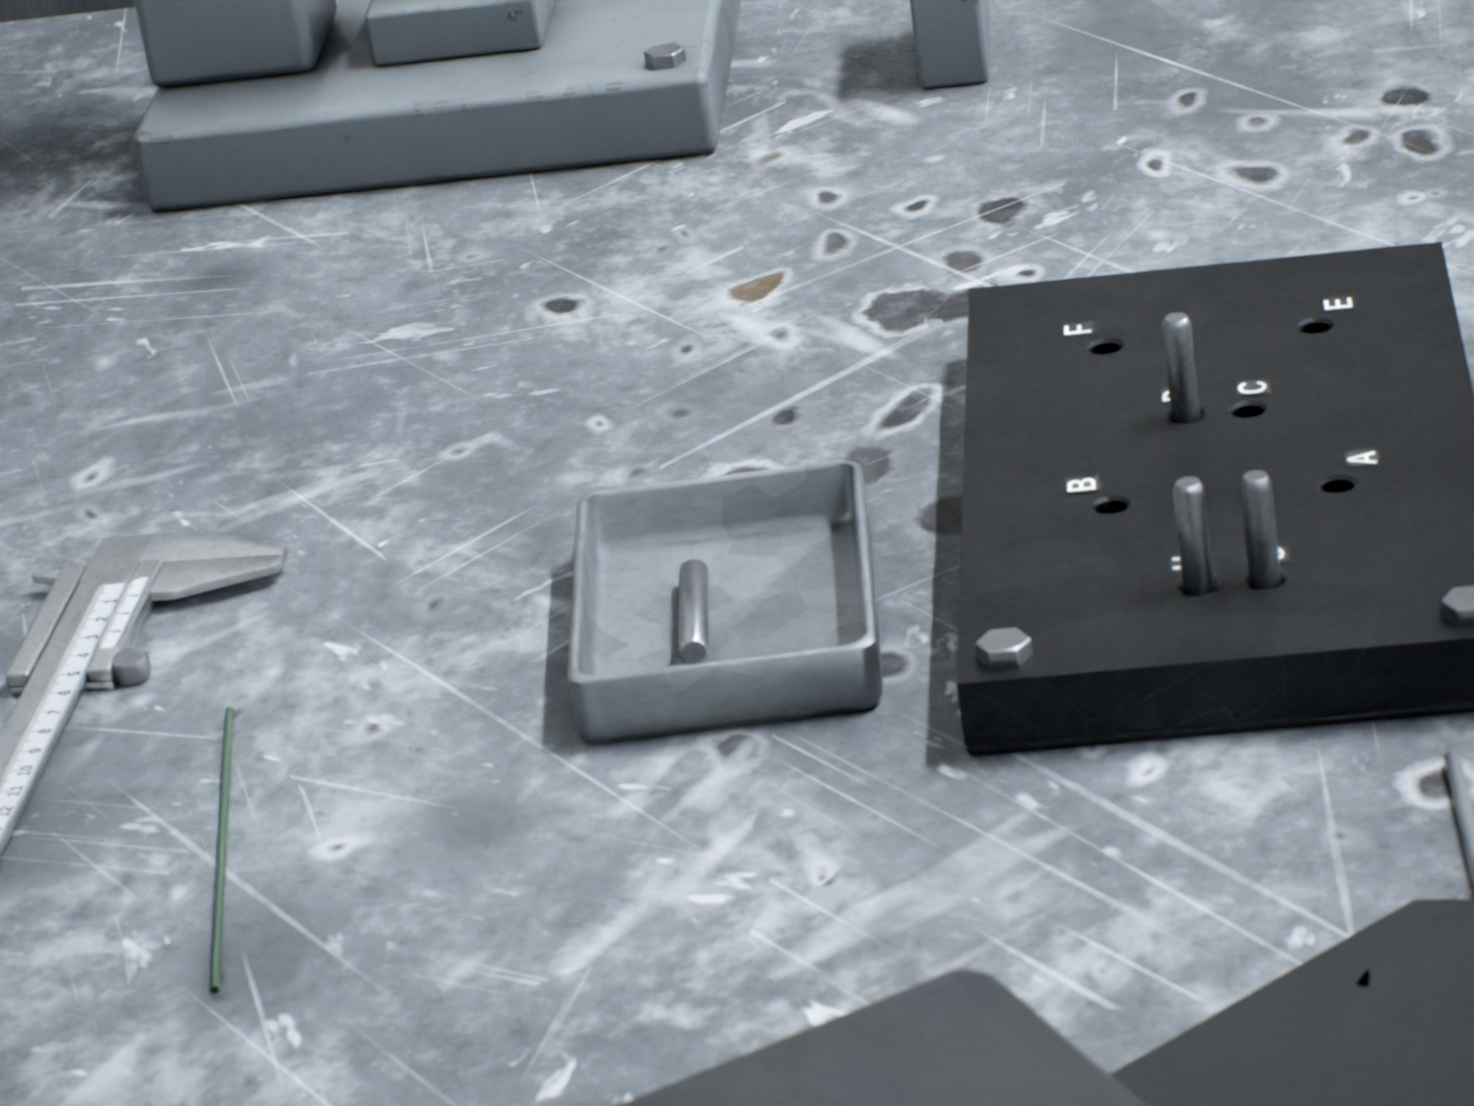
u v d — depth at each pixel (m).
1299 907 1.009
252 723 1.159
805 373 1.307
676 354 1.333
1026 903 1.027
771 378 1.308
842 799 1.081
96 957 1.063
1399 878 1.014
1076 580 1.120
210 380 1.364
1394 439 1.166
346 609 1.211
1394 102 1.432
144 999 1.043
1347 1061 0.839
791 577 1.184
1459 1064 0.807
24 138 1.581
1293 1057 0.856
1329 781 1.057
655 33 1.500
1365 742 1.071
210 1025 1.028
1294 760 1.068
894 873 1.047
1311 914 1.006
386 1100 0.990
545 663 1.166
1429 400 1.184
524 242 1.428
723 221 1.421
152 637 1.212
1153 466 1.172
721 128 1.494
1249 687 1.076
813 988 1.007
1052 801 1.067
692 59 1.473
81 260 1.468
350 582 1.225
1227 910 1.012
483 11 1.496
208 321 1.406
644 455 1.272
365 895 1.072
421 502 1.265
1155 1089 0.874
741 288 1.370
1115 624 1.096
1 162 1.562
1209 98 1.458
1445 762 1.053
